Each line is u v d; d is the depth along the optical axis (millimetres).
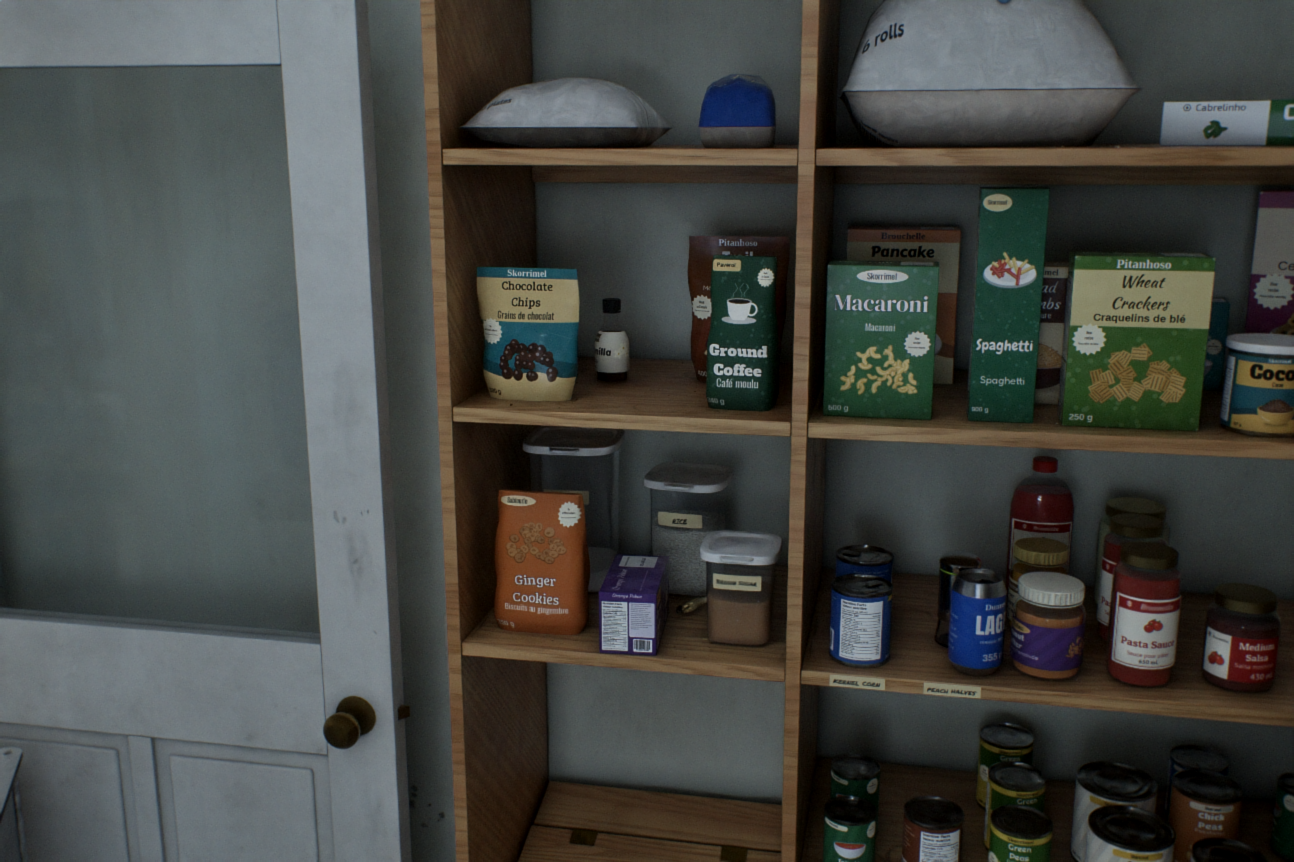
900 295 1491
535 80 1880
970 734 1975
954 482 1889
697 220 1878
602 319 1944
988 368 1494
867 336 1510
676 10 1815
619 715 2094
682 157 1467
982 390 1502
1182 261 1419
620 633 1625
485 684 1782
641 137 1586
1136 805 1670
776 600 1817
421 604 2123
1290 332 1621
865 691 1995
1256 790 1902
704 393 1676
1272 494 1799
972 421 1511
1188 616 1755
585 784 2108
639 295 1923
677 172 1839
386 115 1940
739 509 1968
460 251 1603
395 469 2075
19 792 1944
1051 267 1563
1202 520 1828
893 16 1467
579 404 1612
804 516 1534
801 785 1696
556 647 1654
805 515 1546
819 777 1960
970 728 1973
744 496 1962
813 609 1785
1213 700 1498
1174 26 1688
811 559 1694
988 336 1486
